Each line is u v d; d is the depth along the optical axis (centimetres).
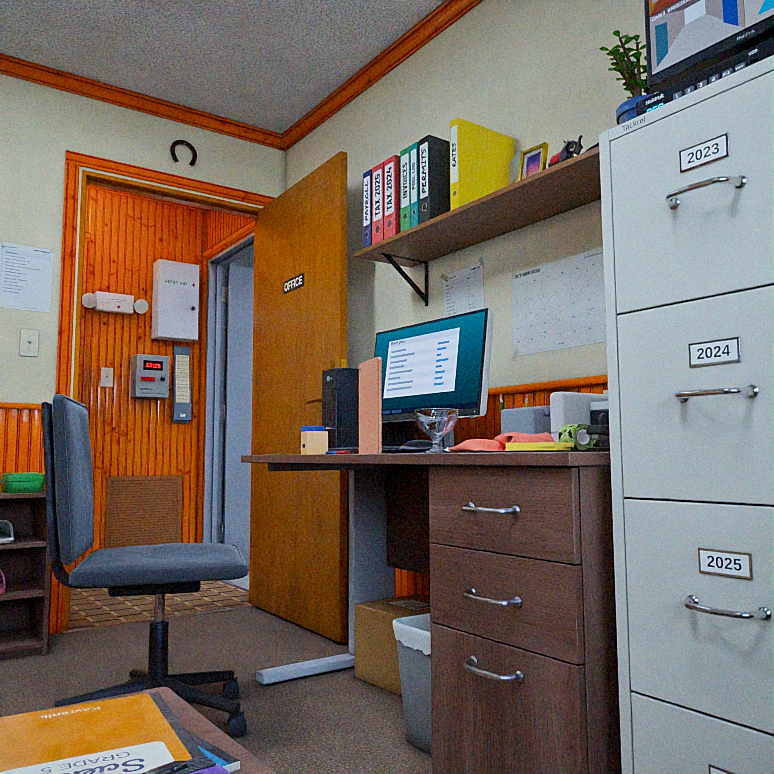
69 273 311.0
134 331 441.3
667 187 117.4
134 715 73.6
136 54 300.7
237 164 364.3
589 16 215.3
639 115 127.7
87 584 174.3
